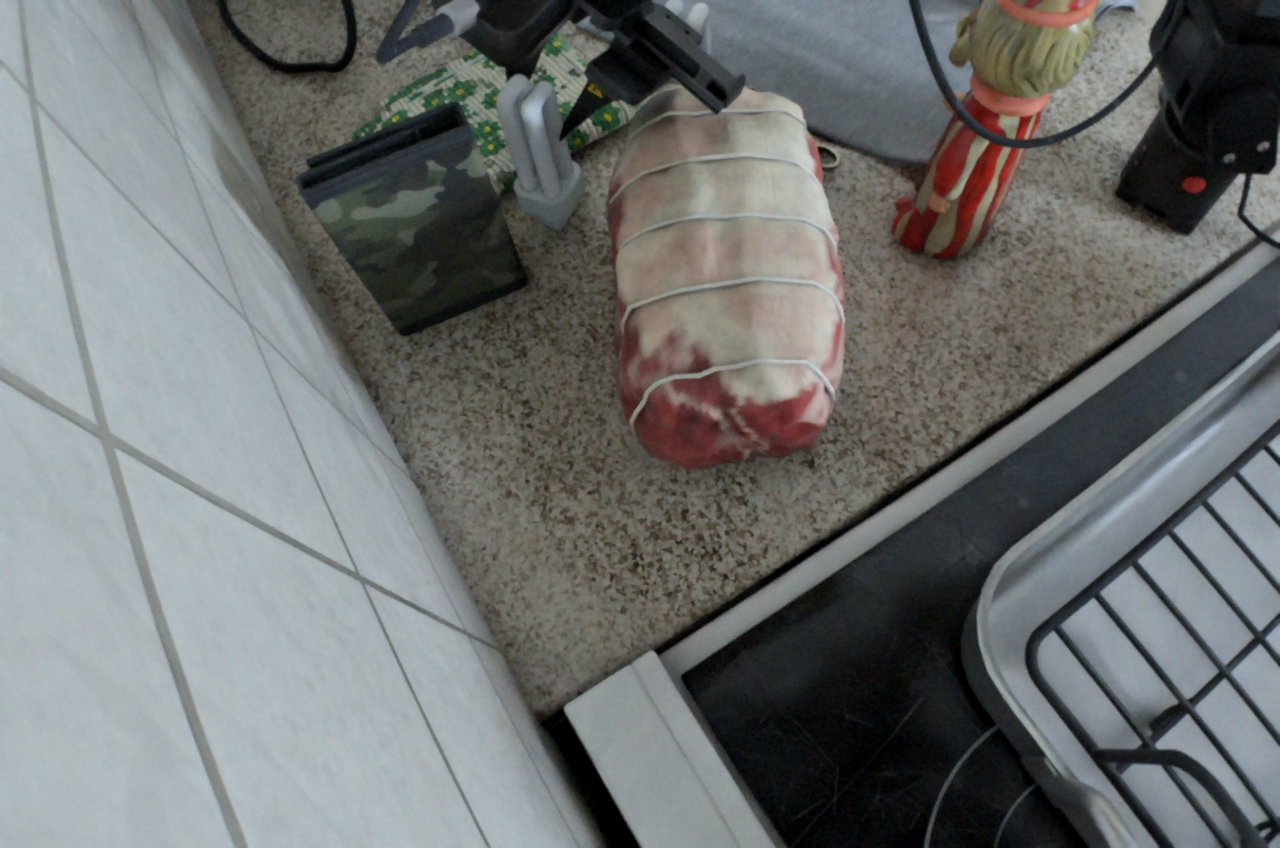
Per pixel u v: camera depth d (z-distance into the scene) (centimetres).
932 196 40.2
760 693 35.2
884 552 37.4
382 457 36.7
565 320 44.9
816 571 37.7
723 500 39.8
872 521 38.5
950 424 40.6
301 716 13.7
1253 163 37.6
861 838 32.4
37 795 6.8
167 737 9.5
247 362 23.3
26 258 12.5
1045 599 35.7
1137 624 34.9
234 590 14.0
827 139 49.1
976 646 30.8
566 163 43.4
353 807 13.5
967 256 44.8
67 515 10.0
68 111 18.5
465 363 44.2
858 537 38.2
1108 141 47.8
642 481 40.5
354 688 16.9
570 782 34.7
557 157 42.8
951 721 34.1
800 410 32.6
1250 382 38.4
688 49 34.1
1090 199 46.0
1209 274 44.1
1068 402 40.3
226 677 11.9
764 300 31.9
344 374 39.5
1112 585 35.7
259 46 57.4
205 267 24.4
